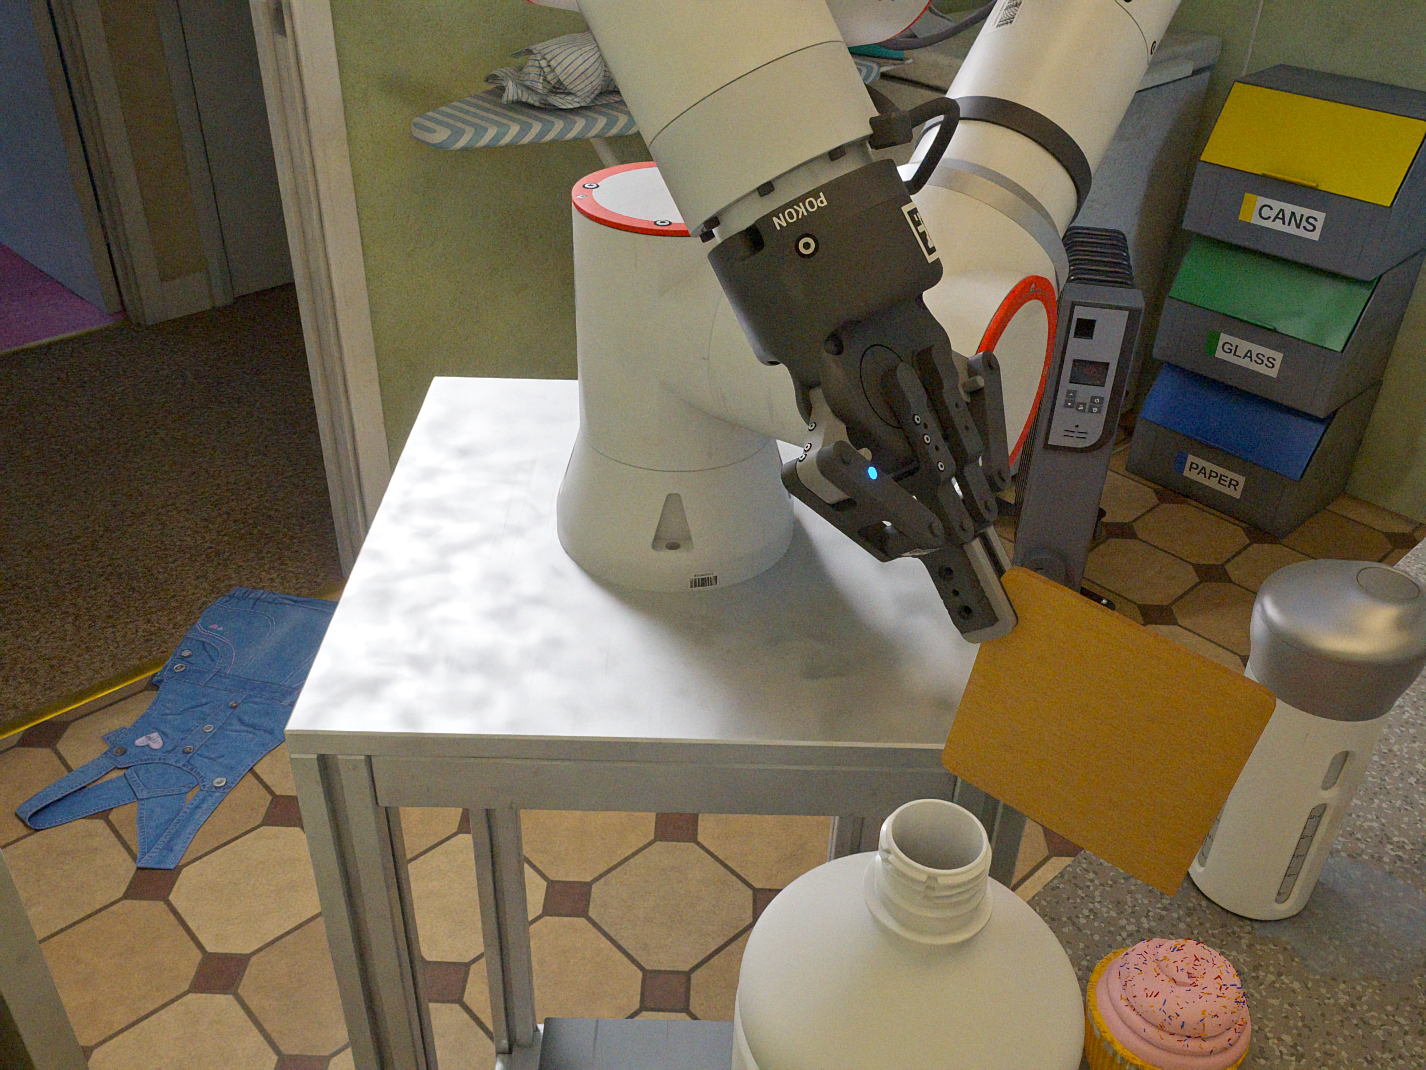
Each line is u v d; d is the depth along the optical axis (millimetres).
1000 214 612
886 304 430
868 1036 310
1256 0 2456
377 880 689
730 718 646
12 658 2112
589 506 739
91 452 2689
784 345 441
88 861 1750
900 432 448
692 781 650
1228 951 561
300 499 2553
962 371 499
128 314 3246
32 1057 1149
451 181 2055
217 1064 1496
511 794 655
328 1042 1524
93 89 2911
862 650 696
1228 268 2435
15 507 2501
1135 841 479
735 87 418
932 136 659
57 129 3019
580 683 666
